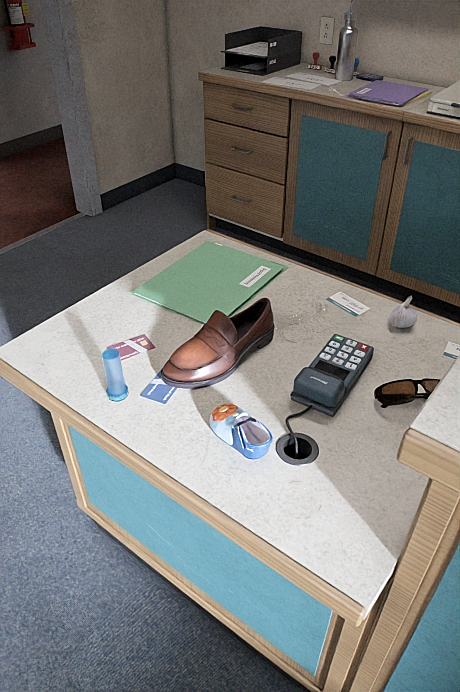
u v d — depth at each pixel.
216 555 1.127
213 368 1.019
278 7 2.663
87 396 1.008
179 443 0.921
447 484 0.486
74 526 1.632
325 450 0.908
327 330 1.162
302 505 0.825
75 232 3.097
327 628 0.987
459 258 2.238
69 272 2.760
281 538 0.781
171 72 3.285
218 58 3.029
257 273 1.322
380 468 0.878
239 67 2.625
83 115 2.916
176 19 3.068
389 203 2.315
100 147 3.113
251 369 1.066
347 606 0.705
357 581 0.730
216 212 2.979
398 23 2.359
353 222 2.471
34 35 3.862
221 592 1.213
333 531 0.790
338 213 2.497
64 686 1.285
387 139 2.146
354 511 0.816
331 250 2.628
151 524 1.269
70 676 1.303
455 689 0.825
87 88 2.887
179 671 1.315
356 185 2.368
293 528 0.794
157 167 3.539
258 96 2.449
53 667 1.319
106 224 3.171
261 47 2.631
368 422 0.956
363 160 2.288
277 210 2.711
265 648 1.221
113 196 3.336
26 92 3.995
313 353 1.103
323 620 0.979
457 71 2.310
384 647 0.887
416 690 0.900
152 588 1.482
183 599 1.458
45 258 2.871
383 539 0.779
